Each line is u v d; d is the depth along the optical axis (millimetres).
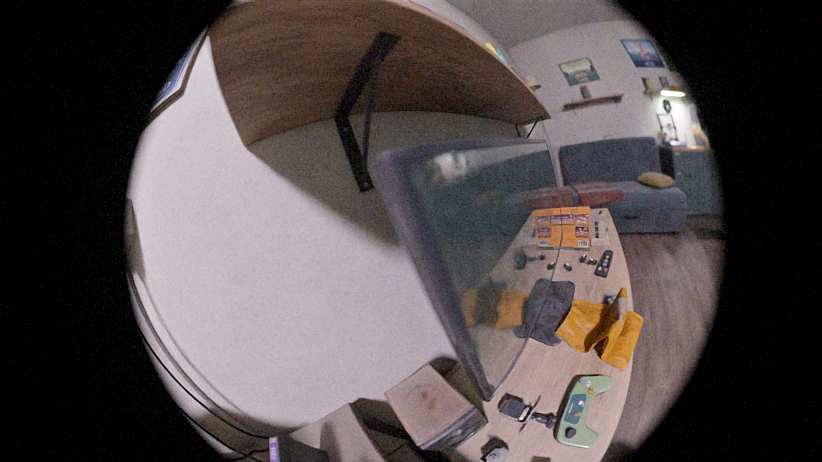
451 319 117
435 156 106
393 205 98
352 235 240
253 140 127
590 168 1321
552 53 913
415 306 310
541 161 334
